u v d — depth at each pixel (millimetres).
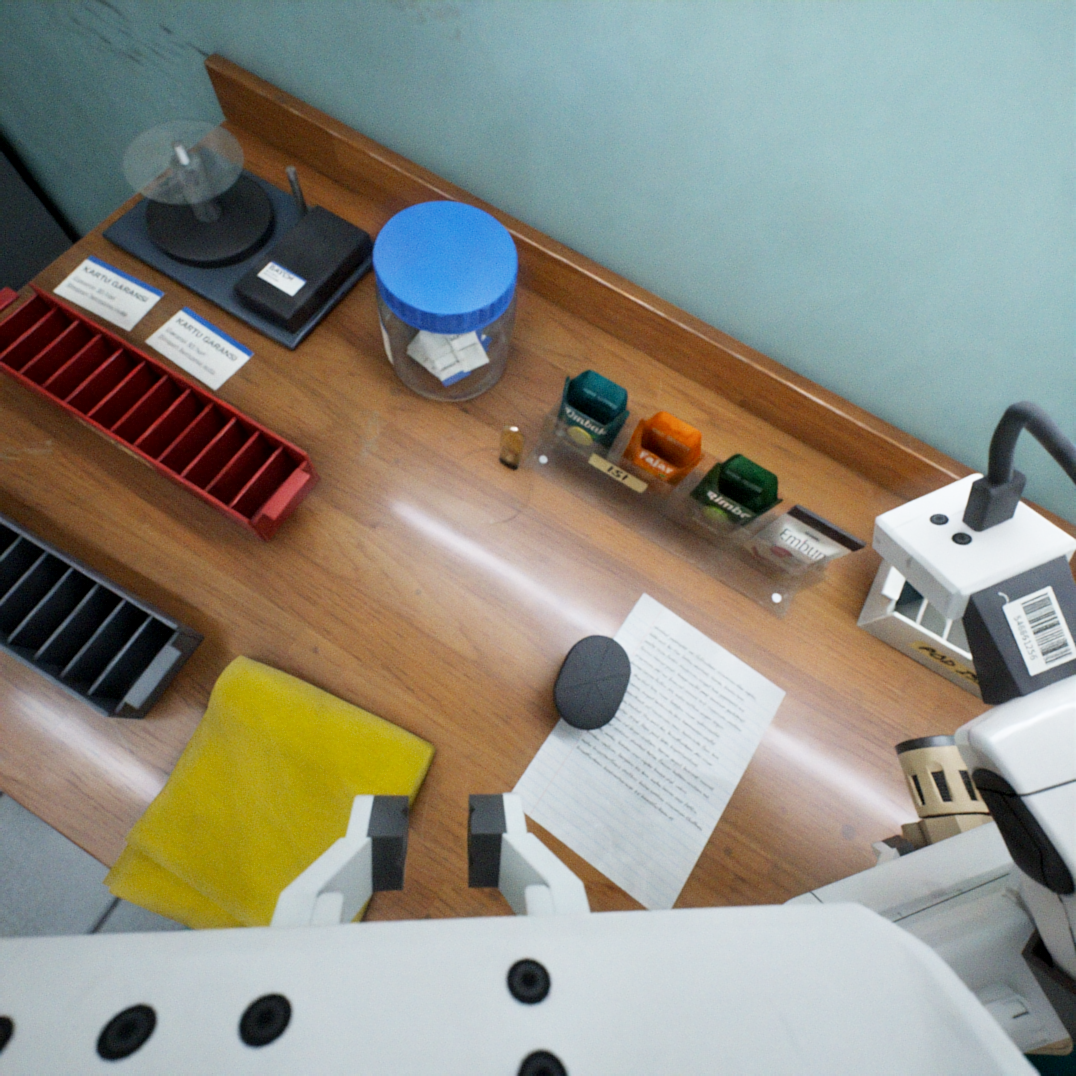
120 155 748
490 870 152
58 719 379
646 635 431
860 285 378
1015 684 168
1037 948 166
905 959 111
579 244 472
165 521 427
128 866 348
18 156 921
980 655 176
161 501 431
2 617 372
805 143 329
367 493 448
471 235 401
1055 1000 155
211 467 425
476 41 382
